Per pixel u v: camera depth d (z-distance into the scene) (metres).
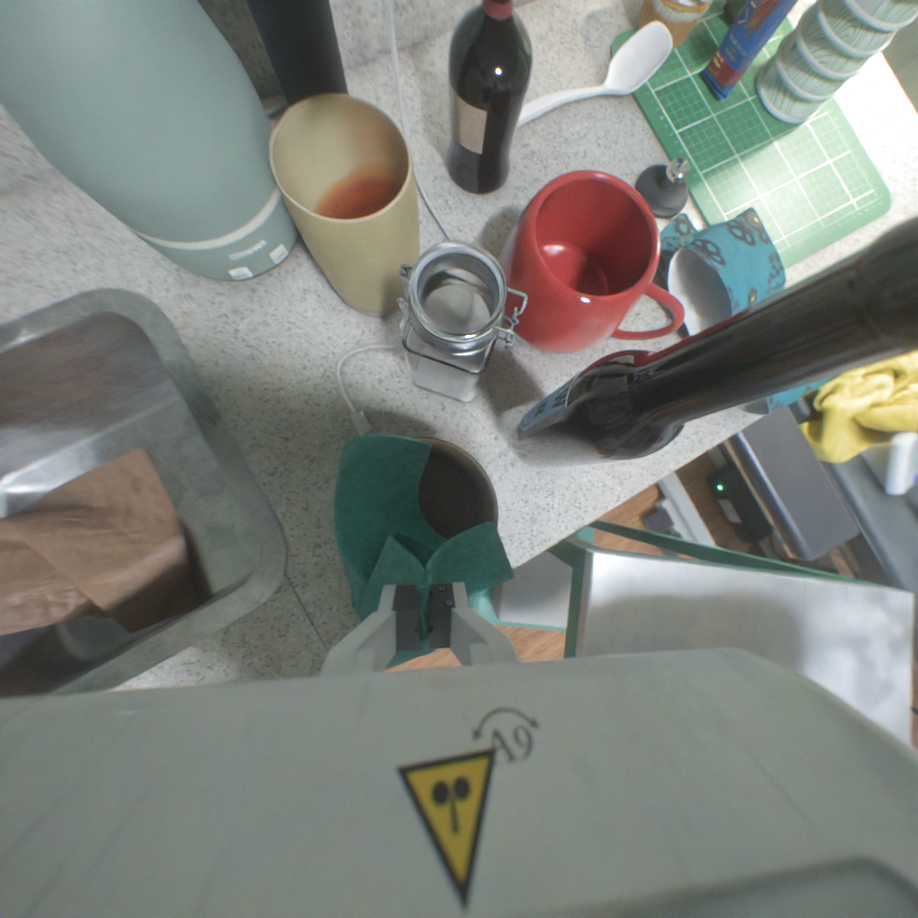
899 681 0.314
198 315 0.248
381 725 0.059
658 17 0.285
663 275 0.285
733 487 1.139
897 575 0.599
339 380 0.250
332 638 0.241
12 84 0.131
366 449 0.168
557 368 0.274
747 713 0.064
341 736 0.057
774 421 0.594
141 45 0.134
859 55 0.262
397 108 0.277
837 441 0.568
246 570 0.360
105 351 0.272
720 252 0.252
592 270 0.278
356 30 0.255
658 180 0.286
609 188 0.212
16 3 0.116
